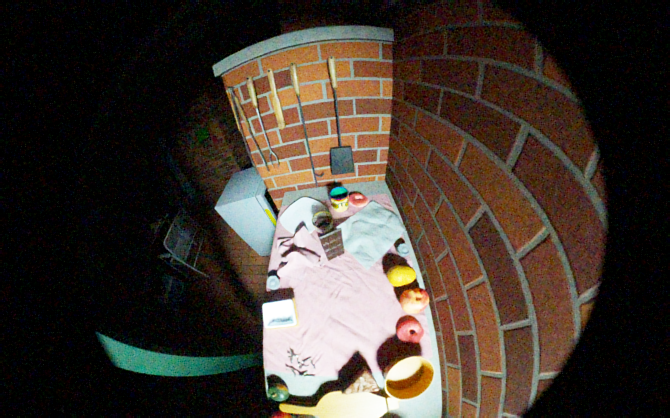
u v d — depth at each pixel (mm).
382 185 815
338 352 357
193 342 837
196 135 1382
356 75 415
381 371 300
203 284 1357
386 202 731
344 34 263
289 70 375
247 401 527
